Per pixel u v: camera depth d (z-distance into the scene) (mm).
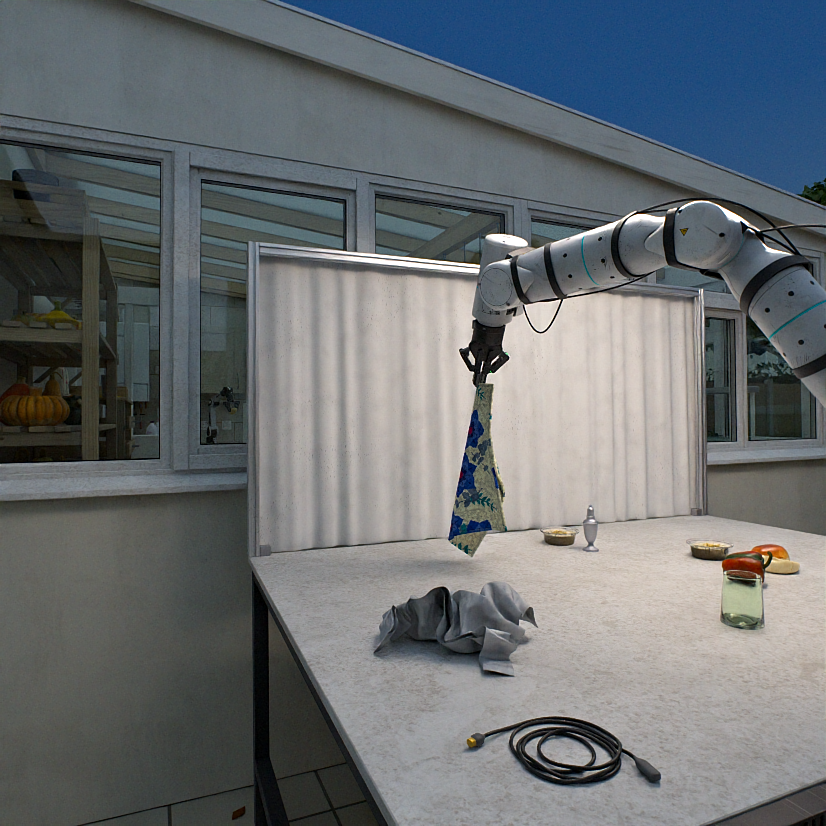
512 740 687
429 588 1322
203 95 1831
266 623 1619
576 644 988
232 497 1829
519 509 2000
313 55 1922
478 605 976
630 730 712
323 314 1756
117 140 1737
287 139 1934
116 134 1736
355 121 2029
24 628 1603
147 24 1768
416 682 850
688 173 2590
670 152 2549
